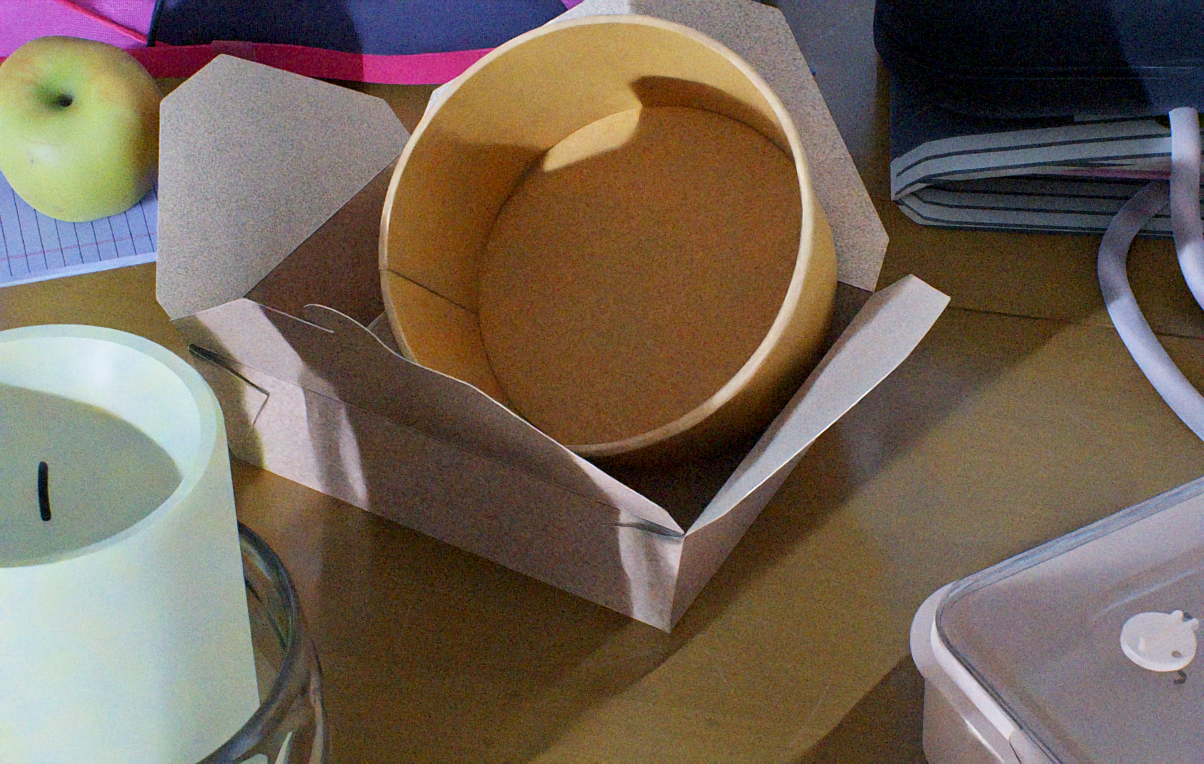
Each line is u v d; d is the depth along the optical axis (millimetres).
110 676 622
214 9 1044
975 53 951
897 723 786
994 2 952
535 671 803
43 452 661
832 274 856
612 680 800
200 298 854
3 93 945
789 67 887
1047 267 969
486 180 889
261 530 853
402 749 777
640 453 828
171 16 1043
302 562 841
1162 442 890
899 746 779
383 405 798
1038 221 987
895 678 801
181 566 619
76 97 950
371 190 922
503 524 823
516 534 823
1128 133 970
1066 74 949
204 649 643
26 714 624
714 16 898
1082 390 912
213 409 639
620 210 889
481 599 828
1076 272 967
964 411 903
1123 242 964
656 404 869
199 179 866
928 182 974
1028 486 872
